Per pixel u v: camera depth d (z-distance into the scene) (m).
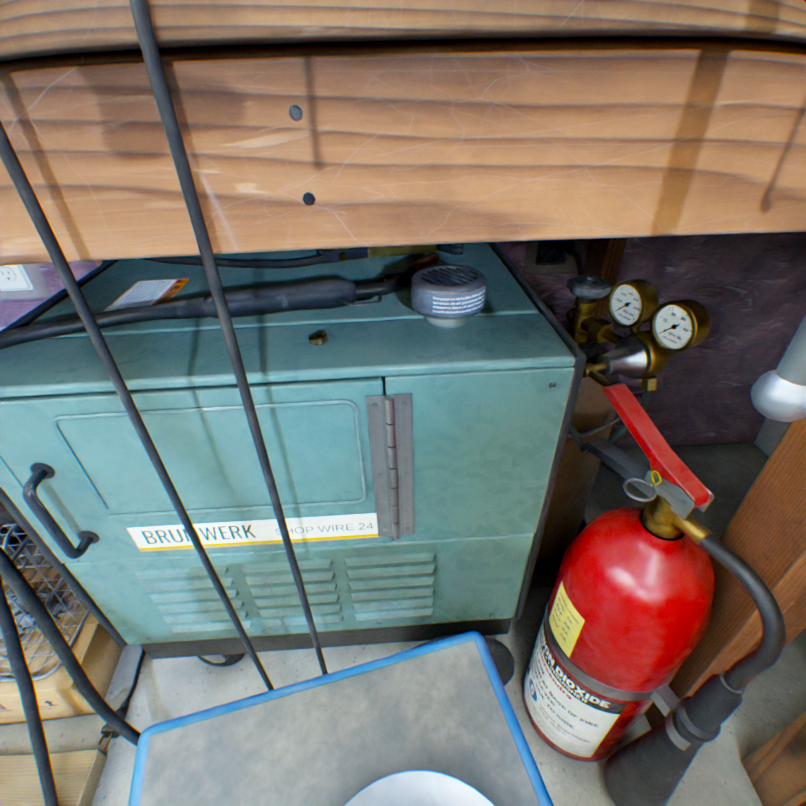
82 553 0.509
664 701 0.545
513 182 0.227
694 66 0.202
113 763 0.729
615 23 0.175
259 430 0.271
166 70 0.192
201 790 0.331
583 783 0.694
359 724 0.364
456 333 0.471
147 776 0.338
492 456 0.494
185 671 0.846
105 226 0.227
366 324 0.493
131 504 0.502
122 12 0.163
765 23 0.176
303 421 0.448
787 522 0.466
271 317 0.515
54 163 0.209
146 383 0.413
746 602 0.527
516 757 0.343
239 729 0.363
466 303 0.452
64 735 0.763
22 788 0.668
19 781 0.676
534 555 0.604
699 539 0.442
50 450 0.450
